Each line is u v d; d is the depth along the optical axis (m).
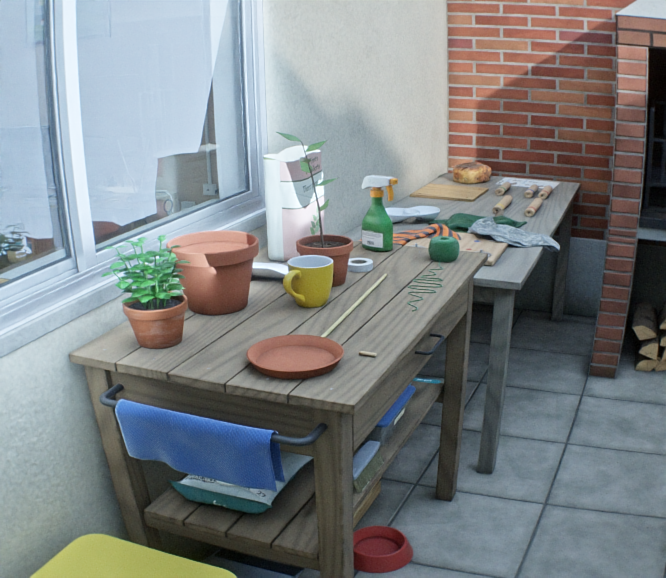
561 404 2.805
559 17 3.134
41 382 1.332
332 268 1.570
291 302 1.621
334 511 1.311
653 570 1.811
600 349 2.957
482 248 2.293
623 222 2.722
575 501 2.183
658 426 2.592
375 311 1.562
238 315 1.553
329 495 1.299
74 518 1.449
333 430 1.234
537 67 3.274
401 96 2.896
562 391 2.908
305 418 1.261
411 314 1.542
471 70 3.395
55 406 1.375
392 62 2.753
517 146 3.467
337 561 1.367
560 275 3.514
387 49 2.687
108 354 1.370
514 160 3.503
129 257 1.346
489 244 2.334
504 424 2.679
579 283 3.619
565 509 2.147
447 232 2.402
